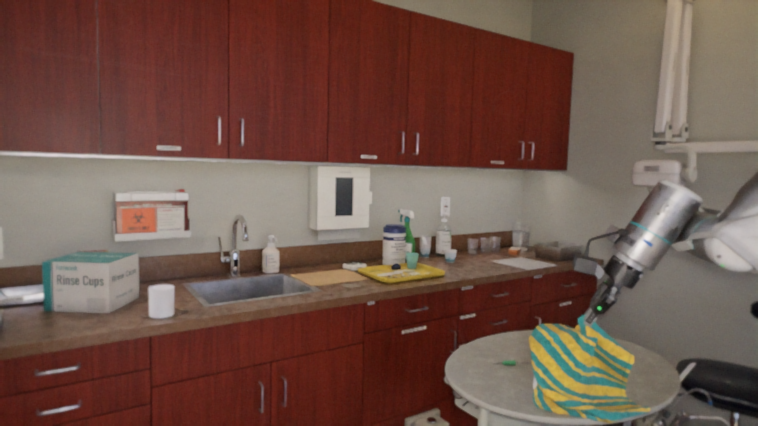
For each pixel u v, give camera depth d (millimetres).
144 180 1906
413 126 2218
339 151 2012
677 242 1097
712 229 944
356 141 2054
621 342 1544
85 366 1348
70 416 1338
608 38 2657
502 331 2323
